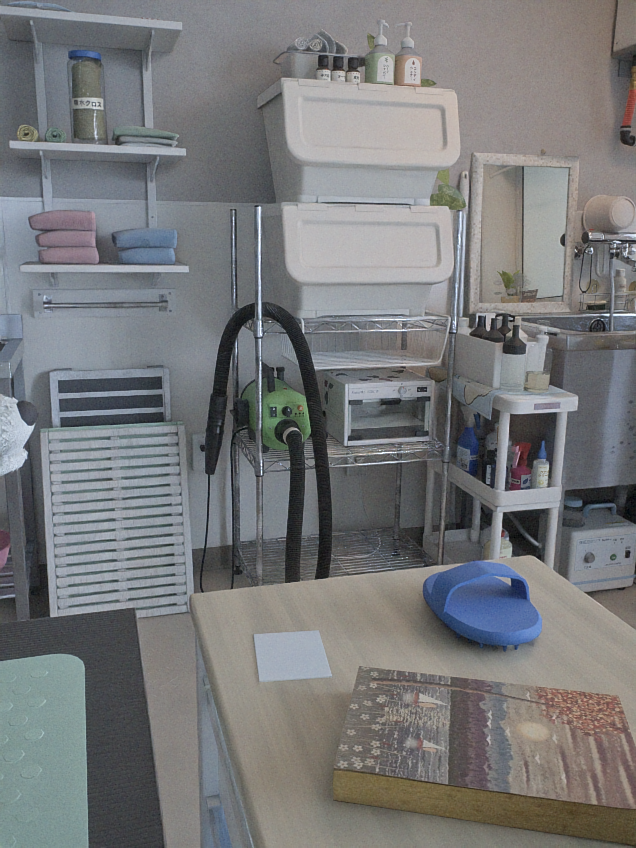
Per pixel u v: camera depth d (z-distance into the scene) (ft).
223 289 7.917
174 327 7.868
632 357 7.203
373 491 8.935
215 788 2.315
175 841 4.760
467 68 8.094
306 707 1.699
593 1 8.309
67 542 7.271
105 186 7.380
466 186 8.285
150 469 7.474
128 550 7.432
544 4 8.166
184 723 5.895
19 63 6.948
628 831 1.317
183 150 6.635
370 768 1.396
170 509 7.530
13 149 6.360
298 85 6.425
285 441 6.815
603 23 8.397
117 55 7.152
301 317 6.982
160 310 7.716
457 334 7.532
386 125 6.667
